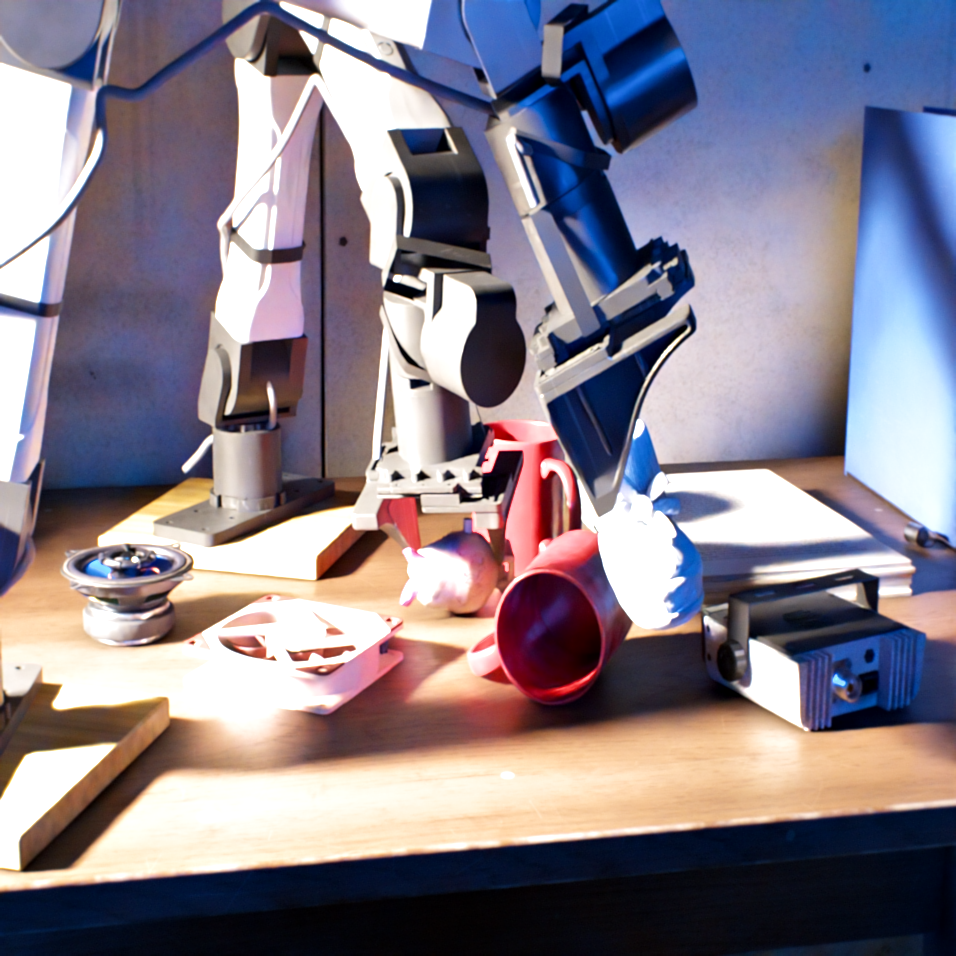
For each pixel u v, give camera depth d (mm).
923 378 1556
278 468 1494
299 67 1370
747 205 1811
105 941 1592
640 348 963
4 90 927
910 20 1811
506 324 1143
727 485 1599
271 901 933
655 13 970
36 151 941
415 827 971
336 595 1363
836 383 1872
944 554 1492
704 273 1816
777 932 1745
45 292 960
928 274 1541
